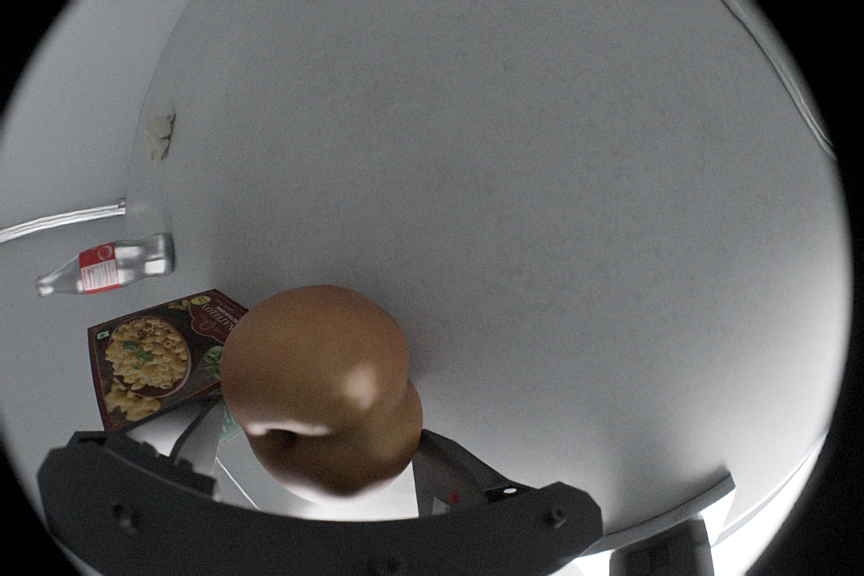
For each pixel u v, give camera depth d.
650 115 0.058
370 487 0.068
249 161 0.146
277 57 0.120
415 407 0.094
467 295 0.106
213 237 0.185
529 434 0.106
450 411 0.121
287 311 0.073
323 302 0.079
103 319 0.367
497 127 0.086
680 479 0.068
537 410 0.102
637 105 0.060
